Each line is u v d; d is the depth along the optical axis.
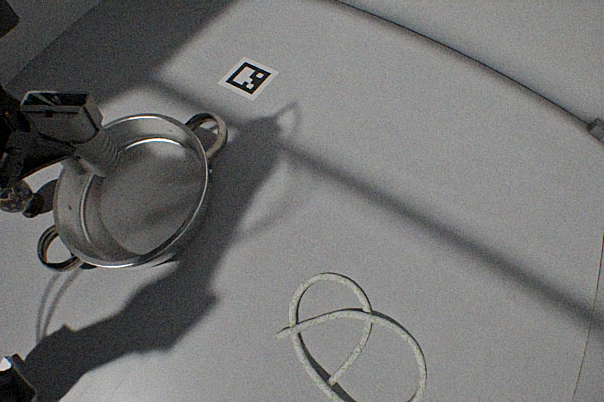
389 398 0.353
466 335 0.382
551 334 0.380
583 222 0.447
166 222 0.430
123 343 0.369
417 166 0.476
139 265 0.360
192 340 0.375
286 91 0.527
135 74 0.542
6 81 0.535
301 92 0.527
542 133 0.513
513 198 0.460
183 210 0.437
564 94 0.516
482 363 0.367
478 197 0.459
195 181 0.455
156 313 0.385
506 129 0.512
